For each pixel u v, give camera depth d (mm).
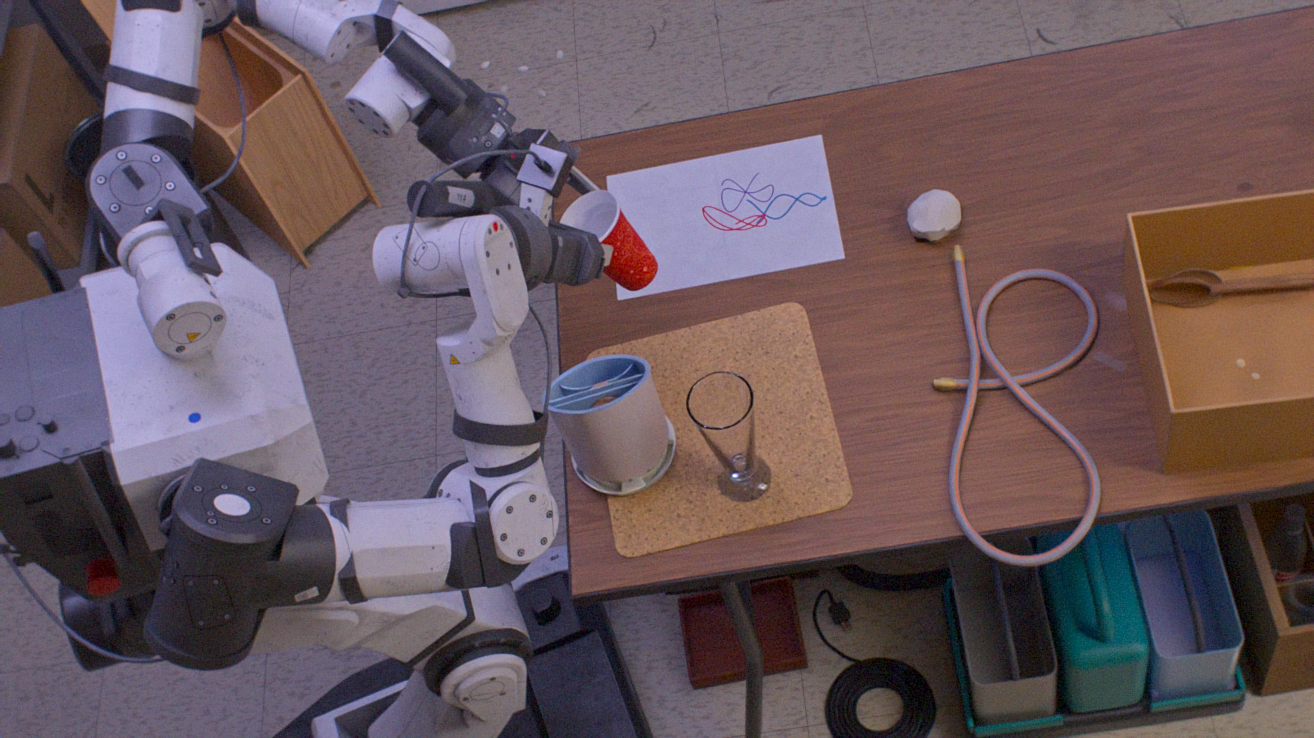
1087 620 2307
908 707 2556
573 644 2524
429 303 3182
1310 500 2466
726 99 3320
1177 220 1889
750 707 2433
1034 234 2059
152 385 1493
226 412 1476
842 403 1980
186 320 1423
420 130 1747
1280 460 1829
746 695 2420
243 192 3200
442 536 1517
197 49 1745
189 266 1426
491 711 2122
